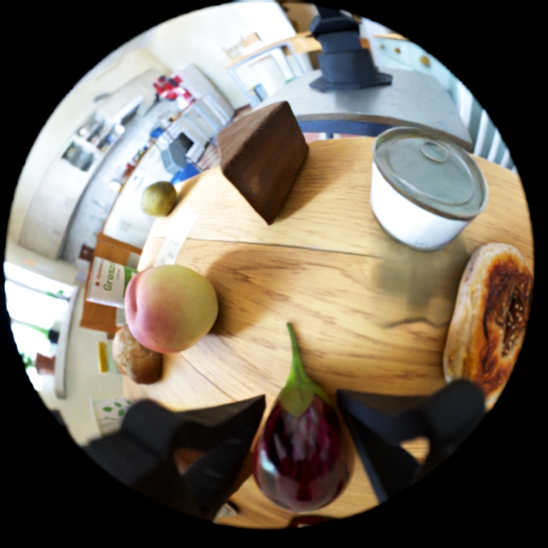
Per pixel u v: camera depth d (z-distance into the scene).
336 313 0.095
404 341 0.068
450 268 0.062
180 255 0.201
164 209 0.245
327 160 0.133
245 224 0.156
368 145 0.115
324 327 0.095
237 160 0.083
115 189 1.521
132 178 1.493
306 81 0.256
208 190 0.219
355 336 0.084
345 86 0.164
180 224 0.229
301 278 0.113
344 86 0.165
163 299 0.086
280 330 0.109
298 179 0.142
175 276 0.099
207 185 0.227
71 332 0.356
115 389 0.295
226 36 0.770
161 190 0.219
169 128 1.649
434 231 0.054
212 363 0.127
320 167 0.134
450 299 0.058
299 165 0.135
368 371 0.073
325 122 0.189
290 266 0.120
